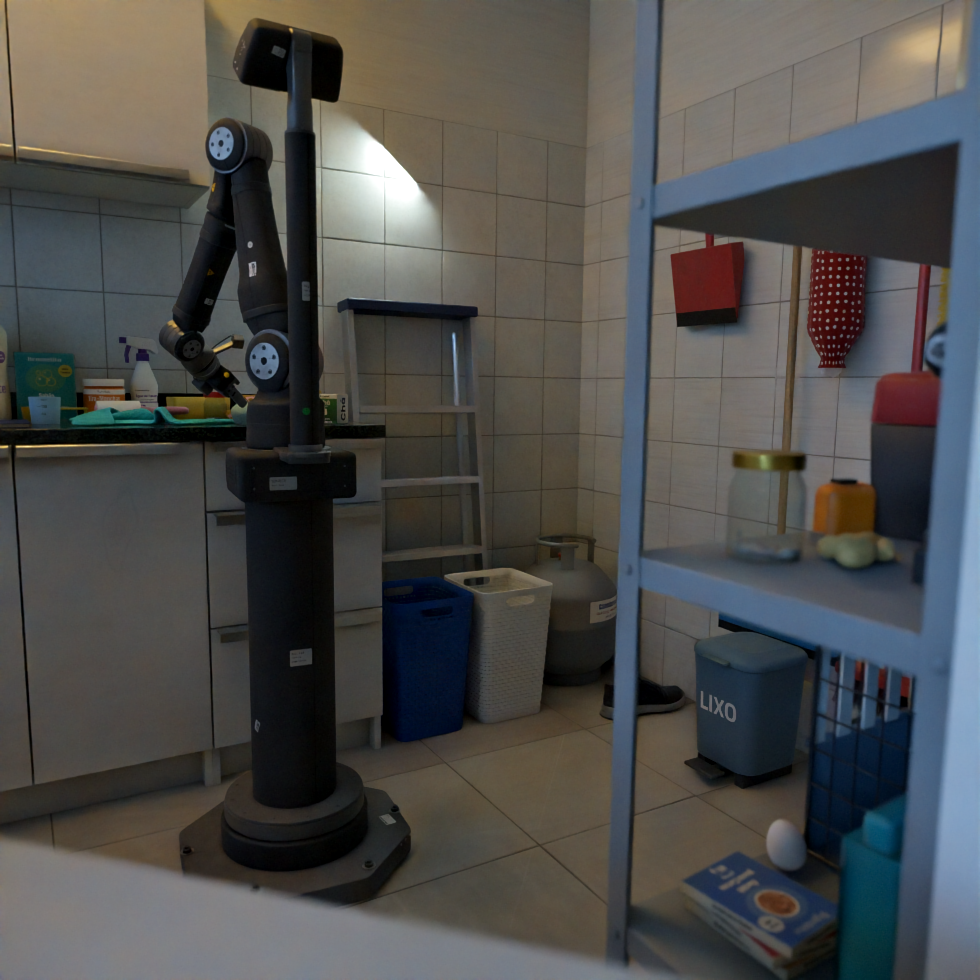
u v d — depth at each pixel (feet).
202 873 5.186
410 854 5.708
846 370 6.804
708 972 2.523
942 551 1.718
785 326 7.314
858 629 1.911
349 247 8.361
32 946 1.035
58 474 5.772
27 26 5.966
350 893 5.130
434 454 9.118
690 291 8.020
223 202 5.292
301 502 5.161
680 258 8.033
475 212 9.022
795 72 7.077
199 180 6.666
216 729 6.544
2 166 6.146
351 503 6.946
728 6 7.685
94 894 1.141
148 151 6.456
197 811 6.244
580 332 9.908
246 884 5.078
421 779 6.802
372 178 8.397
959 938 1.659
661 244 8.634
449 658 7.570
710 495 8.219
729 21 7.684
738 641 6.948
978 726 1.602
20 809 6.080
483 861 5.635
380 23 8.255
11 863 1.212
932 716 1.757
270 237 5.240
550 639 8.768
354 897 5.145
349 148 8.242
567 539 10.175
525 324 9.509
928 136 1.704
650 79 2.403
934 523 1.729
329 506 5.353
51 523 5.786
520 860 5.656
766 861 3.122
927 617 1.754
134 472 6.018
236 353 7.927
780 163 2.030
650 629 9.122
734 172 2.158
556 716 8.141
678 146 8.342
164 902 1.126
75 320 7.209
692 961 2.570
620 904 2.744
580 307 9.866
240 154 5.132
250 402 5.218
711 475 8.192
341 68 4.747
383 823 5.808
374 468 6.958
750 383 7.696
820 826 3.190
